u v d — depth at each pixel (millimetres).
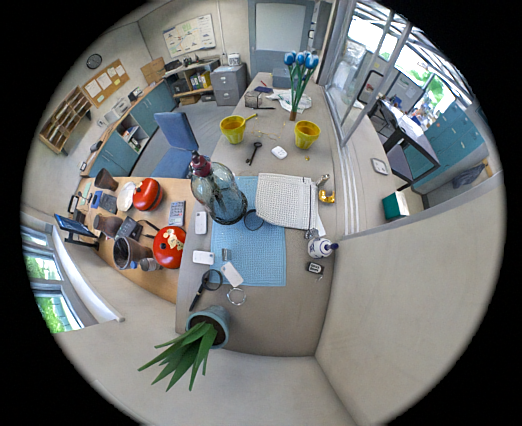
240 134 486
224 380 173
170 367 111
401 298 127
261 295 376
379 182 498
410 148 1488
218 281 383
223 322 266
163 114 741
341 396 93
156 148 1752
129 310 296
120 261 425
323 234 429
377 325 151
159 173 1067
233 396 123
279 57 1226
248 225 434
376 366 91
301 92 415
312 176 492
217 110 1988
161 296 534
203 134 1793
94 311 186
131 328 216
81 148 647
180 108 2099
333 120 609
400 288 138
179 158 1100
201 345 170
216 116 1928
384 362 82
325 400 98
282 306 365
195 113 1991
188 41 870
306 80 348
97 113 669
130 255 408
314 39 419
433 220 101
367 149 556
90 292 210
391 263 178
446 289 51
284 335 334
